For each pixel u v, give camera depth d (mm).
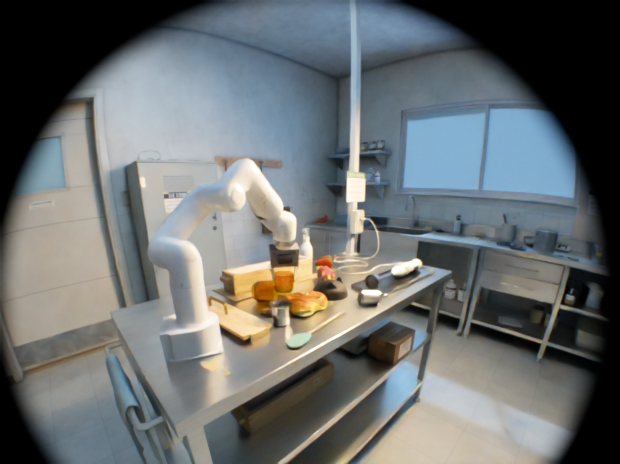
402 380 1597
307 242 1408
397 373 1662
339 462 1097
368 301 930
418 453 1296
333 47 2381
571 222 1943
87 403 1595
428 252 2781
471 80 2178
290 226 863
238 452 792
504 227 2227
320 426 890
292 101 2826
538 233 1865
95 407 1569
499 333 2419
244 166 675
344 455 1129
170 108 2040
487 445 1298
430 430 1430
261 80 2510
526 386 1703
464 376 1859
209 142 2350
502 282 2011
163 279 1993
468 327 2317
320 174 3401
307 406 978
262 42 2263
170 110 2045
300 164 3138
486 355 2091
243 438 843
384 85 2797
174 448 1149
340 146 3445
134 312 910
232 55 2237
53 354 1979
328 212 3680
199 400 516
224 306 830
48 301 1884
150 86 1882
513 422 1423
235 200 663
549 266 1741
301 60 2674
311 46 2366
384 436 1411
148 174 1732
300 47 2385
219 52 2150
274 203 778
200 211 723
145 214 1788
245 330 739
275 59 2538
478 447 1294
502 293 2519
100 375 1879
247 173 680
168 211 1893
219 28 1948
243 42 2240
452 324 2622
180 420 466
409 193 2944
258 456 780
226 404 531
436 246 2898
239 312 851
